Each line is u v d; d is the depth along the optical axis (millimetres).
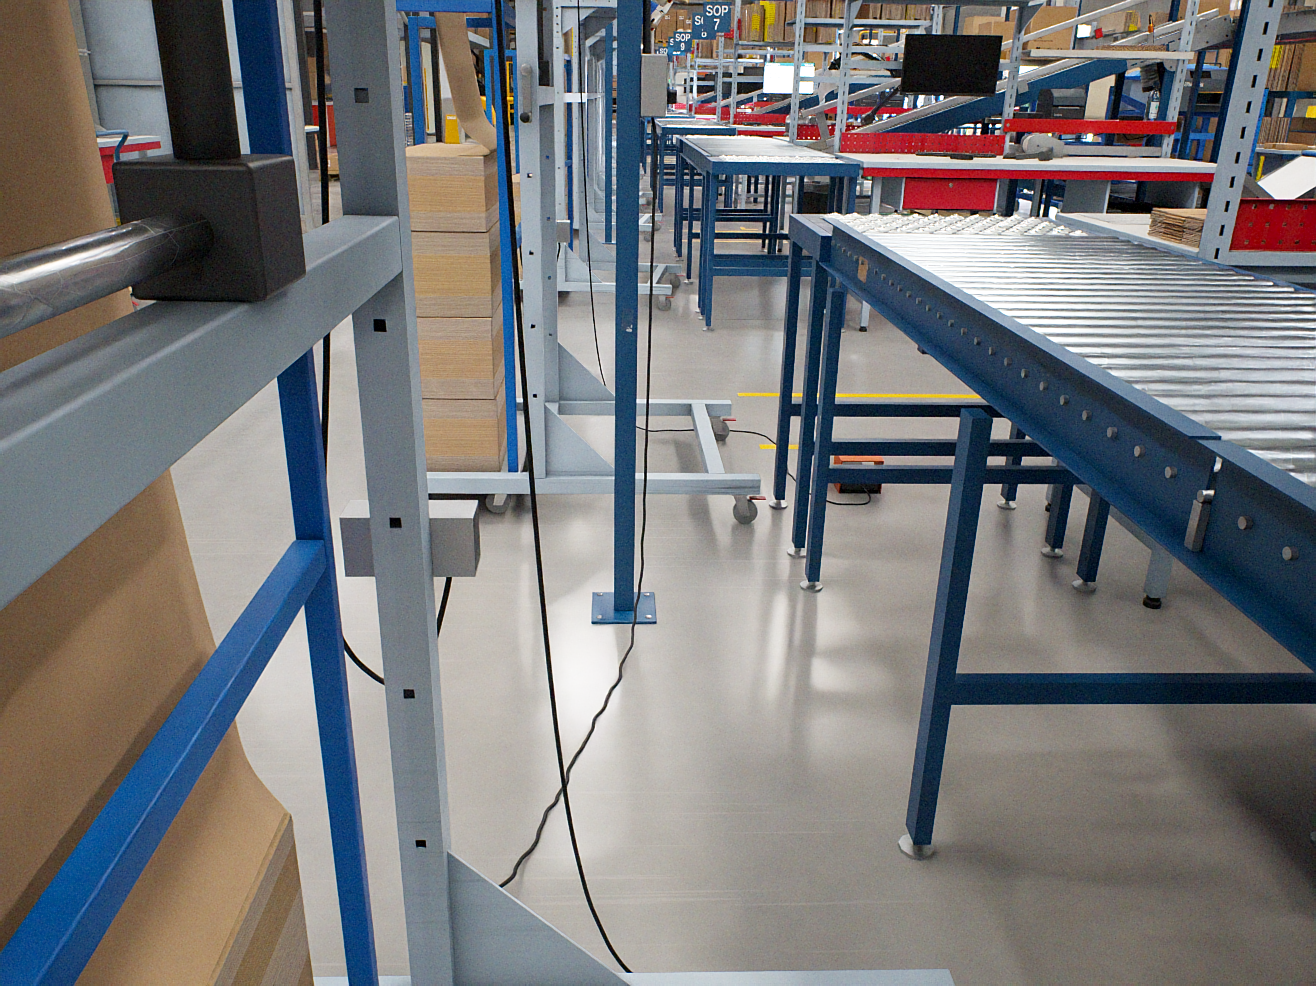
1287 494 776
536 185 2693
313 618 1022
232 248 525
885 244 2296
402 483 1010
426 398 2998
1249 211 2243
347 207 913
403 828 1162
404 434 992
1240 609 833
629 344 2292
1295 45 10307
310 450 958
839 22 7223
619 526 2454
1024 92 6327
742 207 10841
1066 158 5828
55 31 782
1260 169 10648
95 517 378
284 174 564
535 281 2784
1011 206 6577
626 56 2075
